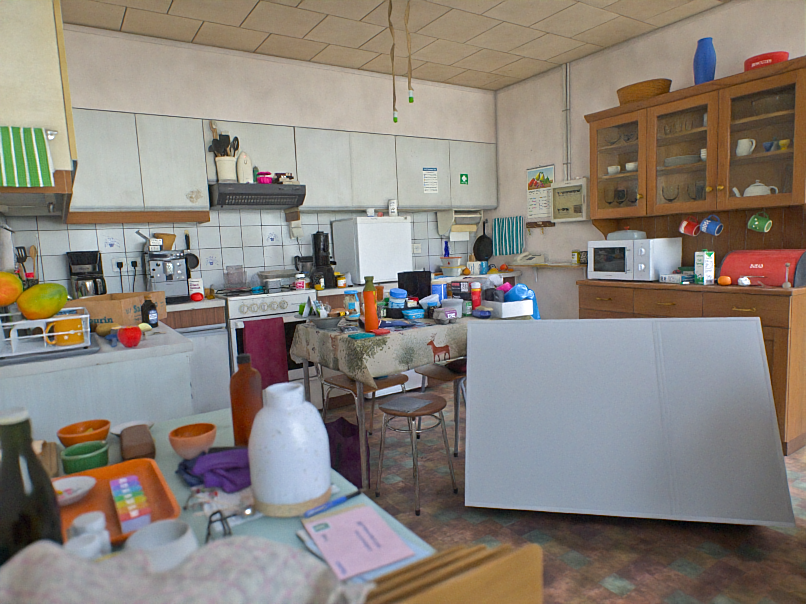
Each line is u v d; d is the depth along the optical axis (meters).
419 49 3.638
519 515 2.259
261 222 3.992
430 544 2.074
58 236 3.291
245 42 3.371
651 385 2.060
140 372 1.746
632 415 2.040
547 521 2.201
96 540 0.688
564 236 4.274
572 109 4.087
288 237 4.116
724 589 1.738
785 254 2.777
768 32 2.949
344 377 2.972
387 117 4.163
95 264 3.156
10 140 1.482
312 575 0.542
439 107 4.433
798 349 2.693
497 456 2.098
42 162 1.518
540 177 4.412
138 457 1.122
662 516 1.907
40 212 3.017
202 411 3.284
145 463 1.101
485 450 2.116
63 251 3.311
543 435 2.087
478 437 2.138
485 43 3.581
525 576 0.551
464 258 5.110
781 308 2.636
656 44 3.486
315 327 2.672
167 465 1.125
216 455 1.072
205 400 3.289
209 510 0.915
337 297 3.743
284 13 2.979
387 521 0.858
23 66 1.522
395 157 4.229
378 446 3.099
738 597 1.698
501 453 2.099
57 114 1.574
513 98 4.585
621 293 3.383
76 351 1.657
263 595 0.495
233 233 3.881
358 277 3.920
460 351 2.577
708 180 2.990
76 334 1.708
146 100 3.224
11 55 1.505
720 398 1.993
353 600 0.535
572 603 1.705
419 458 2.900
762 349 2.015
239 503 0.935
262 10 2.928
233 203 3.440
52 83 1.562
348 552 0.754
